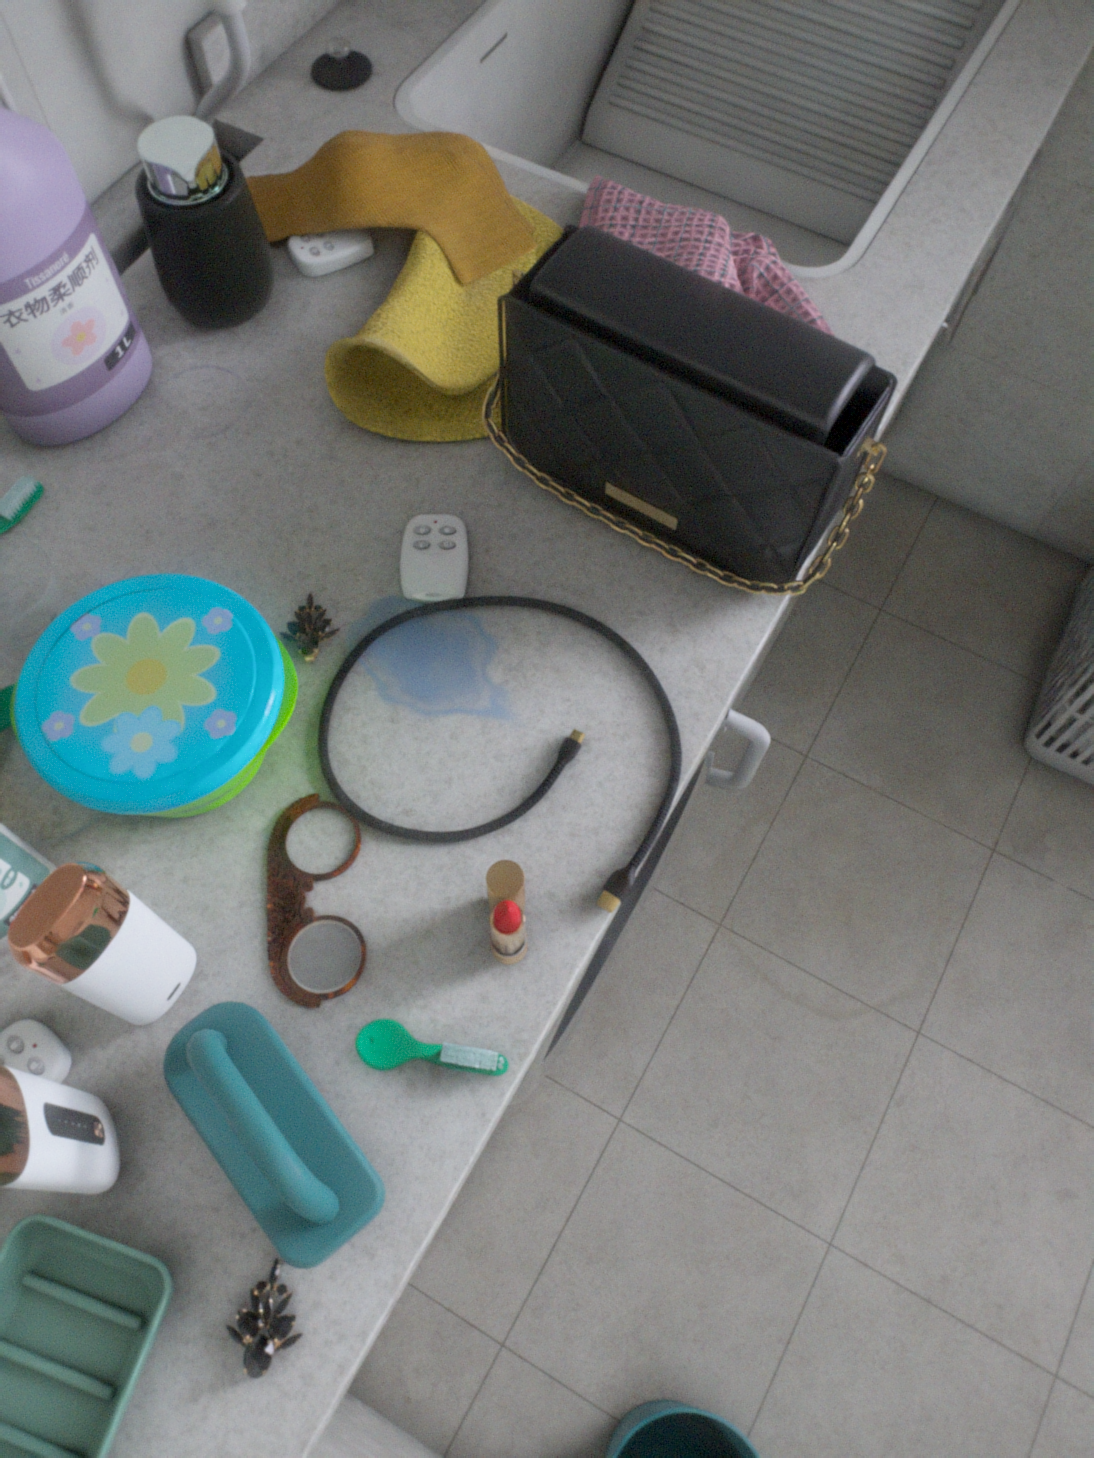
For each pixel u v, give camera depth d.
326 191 0.782
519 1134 1.379
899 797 1.585
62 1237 0.509
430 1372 1.262
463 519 0.699
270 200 0.821
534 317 0.594
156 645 0.568
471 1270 1.310
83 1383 0.480
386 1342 1.275
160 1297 0.498
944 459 1.753
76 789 0.532
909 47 1.078
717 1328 1.284
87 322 0.661
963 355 1.574
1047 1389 1.256
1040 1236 1.329
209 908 0.586
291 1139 0.497
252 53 0.877
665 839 1.207
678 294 0.577
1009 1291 1.302
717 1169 1.362
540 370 0.627
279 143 0.859
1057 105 0.890
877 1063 1.420
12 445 0.723
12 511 0.692
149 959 0.501
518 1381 1.258
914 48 1.077
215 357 0.758
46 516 0.698
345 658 0.654
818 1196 1.349
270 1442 0.478
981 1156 1.370
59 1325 0.494
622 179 1.175
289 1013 0.562
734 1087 1.406
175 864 0.596
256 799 0.613
